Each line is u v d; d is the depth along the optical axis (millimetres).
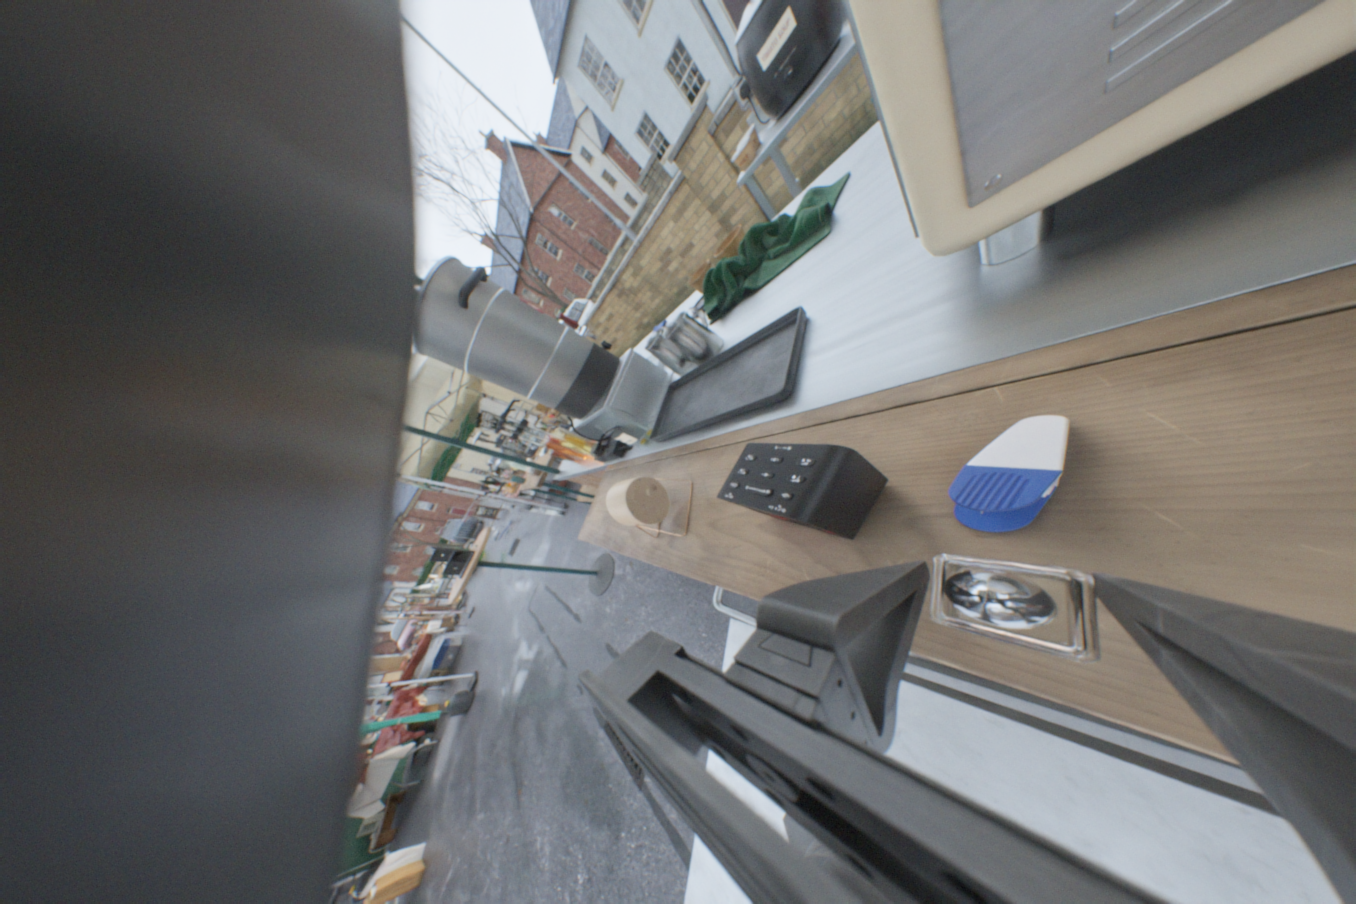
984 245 238
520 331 552
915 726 285
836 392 318
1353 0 114
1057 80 141
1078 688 138
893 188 390
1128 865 189
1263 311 141
